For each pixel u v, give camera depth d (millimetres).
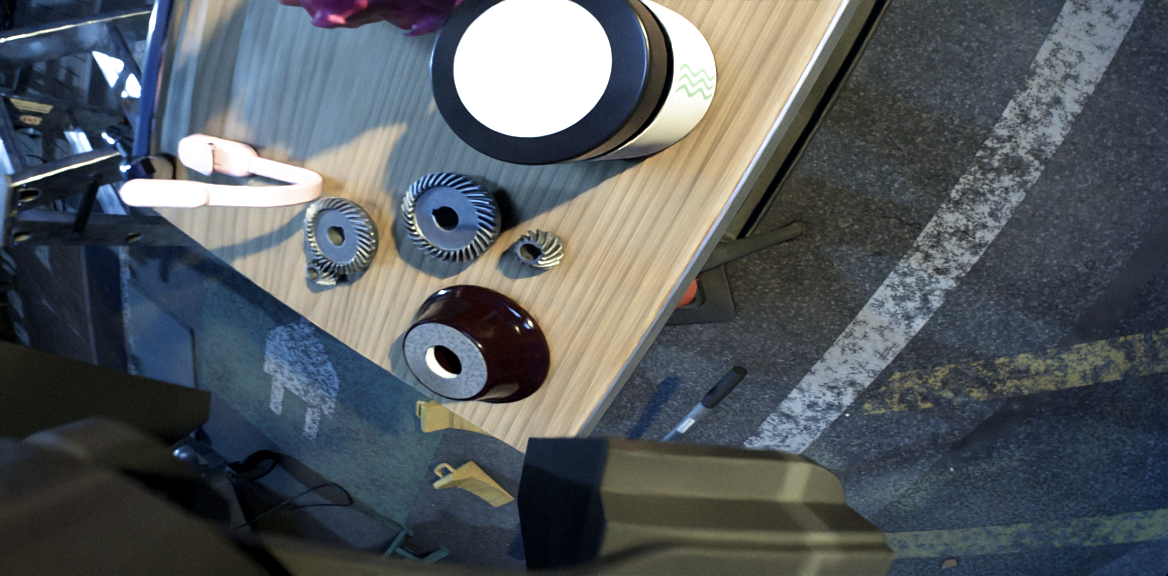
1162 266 684
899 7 769
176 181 274
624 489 65
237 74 357
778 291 1003
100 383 100
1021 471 866
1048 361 807
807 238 952
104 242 989
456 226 277
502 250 293
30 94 943
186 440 2551
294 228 369
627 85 170
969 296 849
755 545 53
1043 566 873
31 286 3327
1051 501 846
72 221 867
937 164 819
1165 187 655
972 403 887
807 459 68
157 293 2182
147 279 2197
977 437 894
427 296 328
